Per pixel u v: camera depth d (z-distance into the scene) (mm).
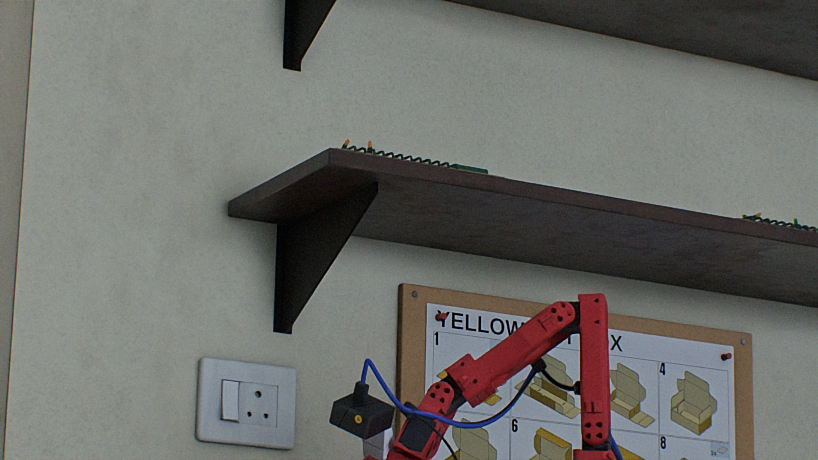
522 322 2537
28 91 2319
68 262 2298
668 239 2453
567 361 2555
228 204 2400
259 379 2366
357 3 2537
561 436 2529
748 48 2733
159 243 2353
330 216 2333
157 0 2414
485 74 2601
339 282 2447
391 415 2023
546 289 2577
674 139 2716
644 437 2584
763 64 2789
